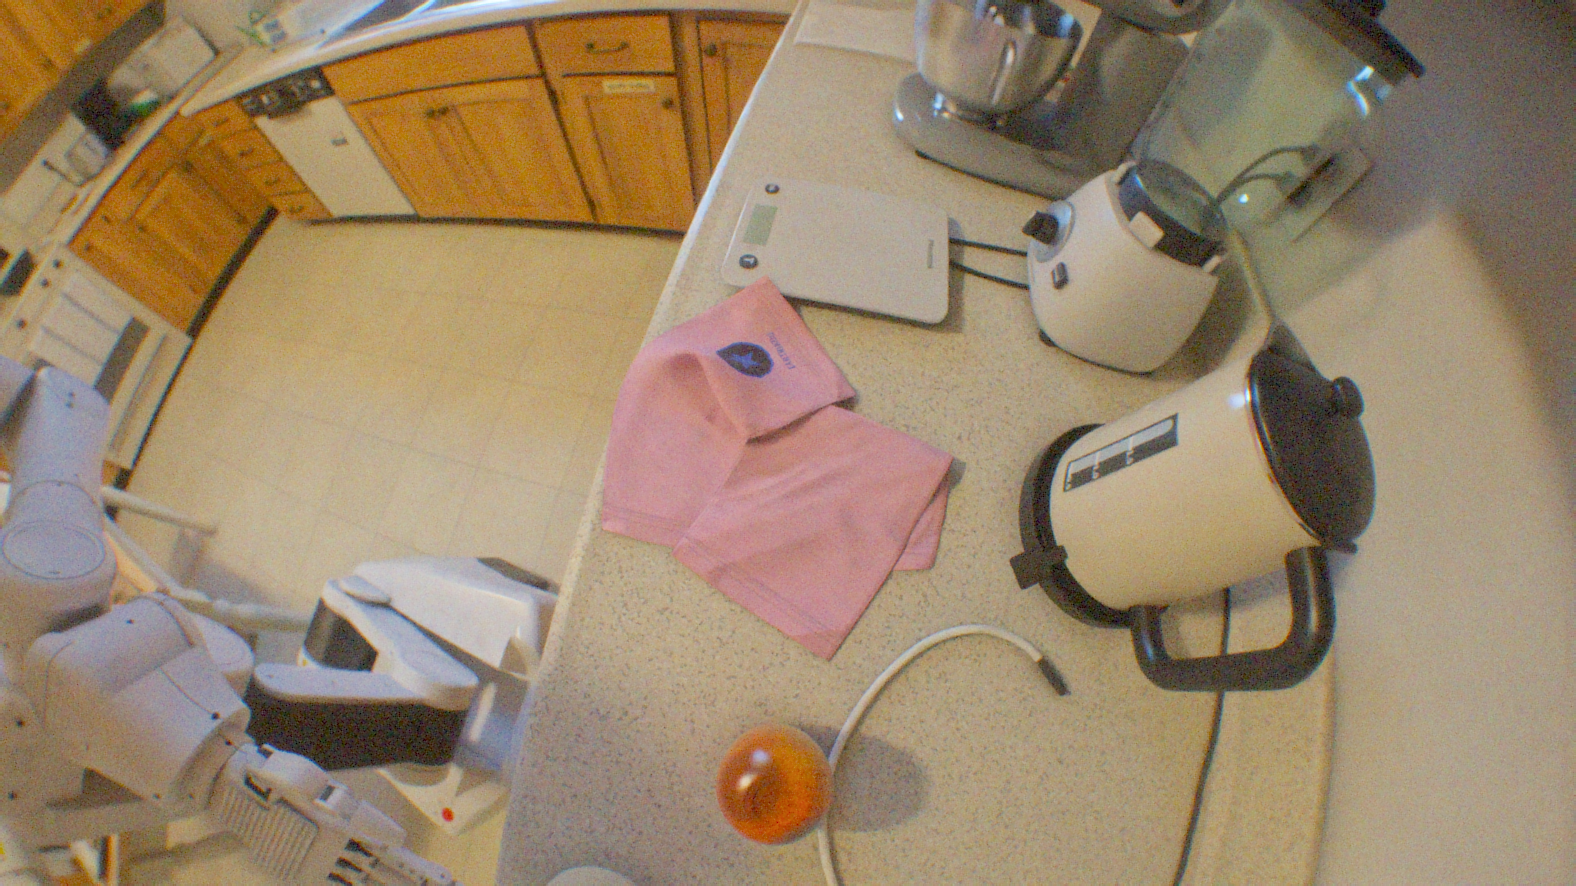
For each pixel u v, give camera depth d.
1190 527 0.214
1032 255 0.445
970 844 0.275
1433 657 0.137
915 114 0.524
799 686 0.324
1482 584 0.114
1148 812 0.271
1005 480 0.382
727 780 0.240
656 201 1.411
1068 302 0.385
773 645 0.335
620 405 0.402
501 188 1.435
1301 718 0.221
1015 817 0.281
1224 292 0.399
